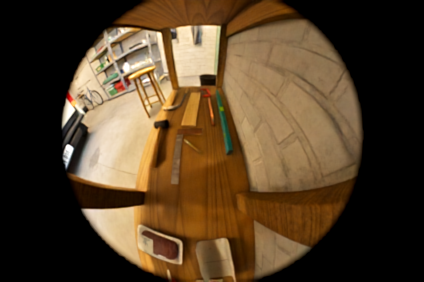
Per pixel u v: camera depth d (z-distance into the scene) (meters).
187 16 0.165
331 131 0.051
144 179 0.288
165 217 0.210
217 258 0.110
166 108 0.547
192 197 0.277
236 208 0.255
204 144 0.421
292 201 0.068
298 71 0.091
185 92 0.689
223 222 0.221
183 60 1.359
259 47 0.178
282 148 0.176
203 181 0.319
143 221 0.173
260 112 0.271
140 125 0.751
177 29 0.737
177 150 0.386
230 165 0.364
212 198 0.279
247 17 0.105
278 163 0.186
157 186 0.283
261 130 0.274
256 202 0.148
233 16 0.164
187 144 0.415
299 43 0.051
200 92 0.734
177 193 0.279
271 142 0.222
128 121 0.784
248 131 0.376
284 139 0.170
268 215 0.097
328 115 0.054
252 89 0.302
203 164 0.362
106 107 1.075
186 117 0.504
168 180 0.306
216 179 0.326
